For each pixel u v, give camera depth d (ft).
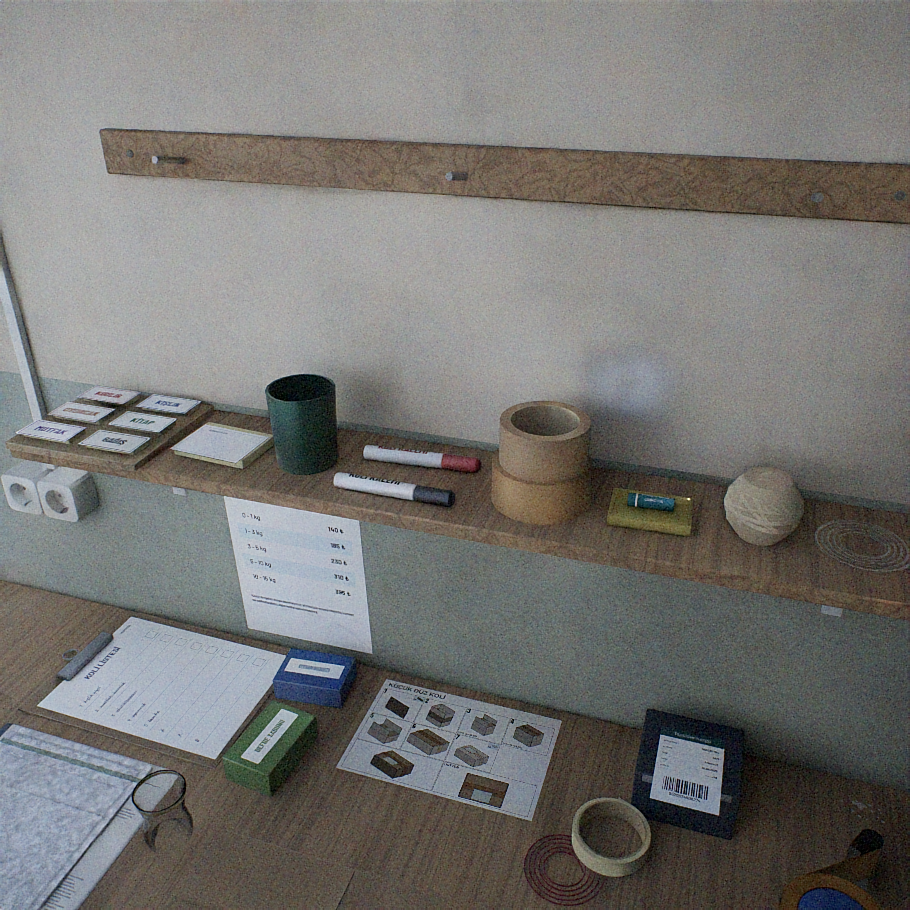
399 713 3.962
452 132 2.953
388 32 2.871
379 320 3.375
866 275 2.739
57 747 3.790
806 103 2.578
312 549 4.037
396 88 2.946
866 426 2.955
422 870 3.265
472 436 3.479
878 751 3.540
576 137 2.831
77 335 3.908
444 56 2.849
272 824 3.450
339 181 3.110
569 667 3.865
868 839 3.152
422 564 3.868
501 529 2.979
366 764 3.707
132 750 3.790
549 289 3.096
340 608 4.154
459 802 3.533
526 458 2.921
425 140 2.996
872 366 2.859
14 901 3.155
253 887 3.184
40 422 3.604
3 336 4.057
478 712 3.963
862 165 2.562
